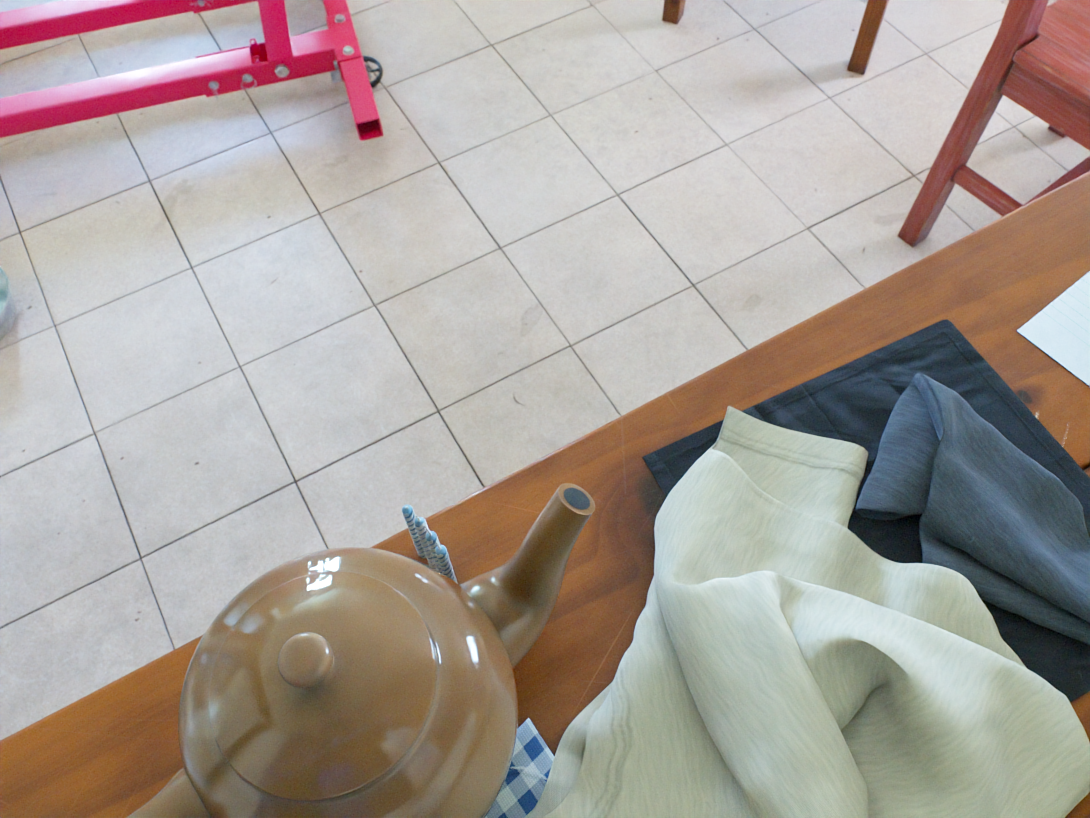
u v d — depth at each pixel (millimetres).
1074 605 457
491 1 2128
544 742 449
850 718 434
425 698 345
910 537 498
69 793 445
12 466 1543
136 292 1723
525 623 418
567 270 1722
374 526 1470
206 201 1836
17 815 441
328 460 1532
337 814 334
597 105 1944
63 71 2045
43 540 1473
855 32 2039
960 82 1951
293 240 1778
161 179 1870
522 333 1652
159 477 1525
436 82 1994
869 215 1770
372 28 2091
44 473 1535
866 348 563
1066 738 423
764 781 408
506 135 1906
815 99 1936
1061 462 519
